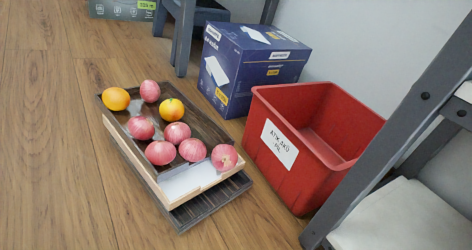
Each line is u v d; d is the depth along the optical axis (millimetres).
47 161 558
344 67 847
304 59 882
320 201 613
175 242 490
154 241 481
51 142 601
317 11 896
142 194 554
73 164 569
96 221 483
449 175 650
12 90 708
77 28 1126
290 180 596
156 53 1126
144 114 670
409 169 674
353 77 826
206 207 563
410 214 575
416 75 674
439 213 603
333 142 861
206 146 633
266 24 1055
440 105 296
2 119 618
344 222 509
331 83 833
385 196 603
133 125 551
